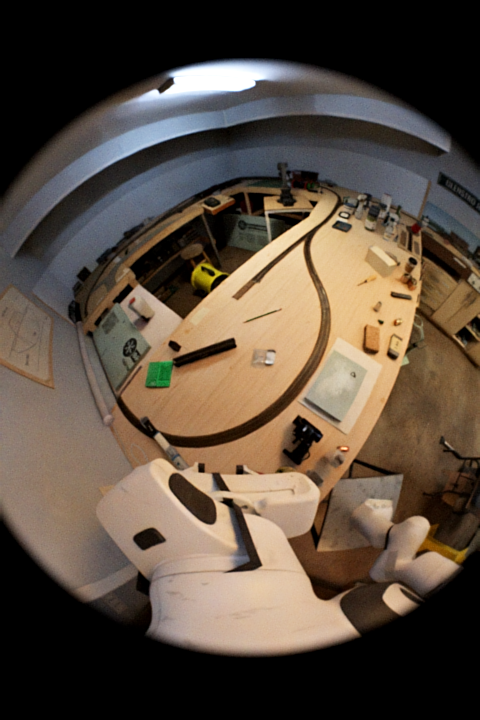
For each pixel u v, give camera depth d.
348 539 0.431
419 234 0.884
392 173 0.804
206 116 0.579
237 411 0.594
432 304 1.376
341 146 0.882
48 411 0.342
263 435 0.548
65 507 0.158
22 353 0.314
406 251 0.789
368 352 0.593
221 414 0.598
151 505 0.053
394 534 0.222
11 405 0.170
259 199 2.080
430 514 0.704
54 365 0.528
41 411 0.306
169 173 1.398
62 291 1.117
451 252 0.755
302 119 0.708
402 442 1.198
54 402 0.402
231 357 0.679
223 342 0.670
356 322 0.650
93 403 0.664
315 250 0.866
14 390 0.208
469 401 1.058
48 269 0.959
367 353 0.592
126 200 1.286
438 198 0.608
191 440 0.570
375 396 0.527
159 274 2.497
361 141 0.663
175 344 0.697
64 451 0.306
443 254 0.855
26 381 0.290
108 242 1.495
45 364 0.454
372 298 0.684
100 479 0.361
